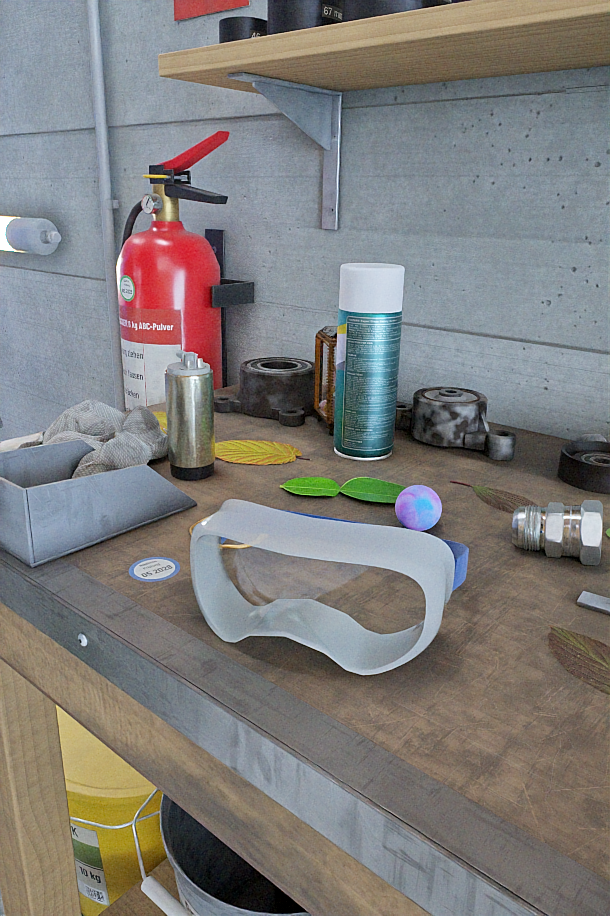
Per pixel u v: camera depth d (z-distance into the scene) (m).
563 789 0.312
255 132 0.966
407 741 0.338
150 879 0.752
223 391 0.946
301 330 0.999
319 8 0.707
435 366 0.871
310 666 0.391
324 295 0.958
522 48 0.599
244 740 0.350
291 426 0.805
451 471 0.680
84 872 1.113
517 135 0.740
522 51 0.611
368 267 0.643
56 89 1.229
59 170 1.282
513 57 0.637
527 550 0.528
